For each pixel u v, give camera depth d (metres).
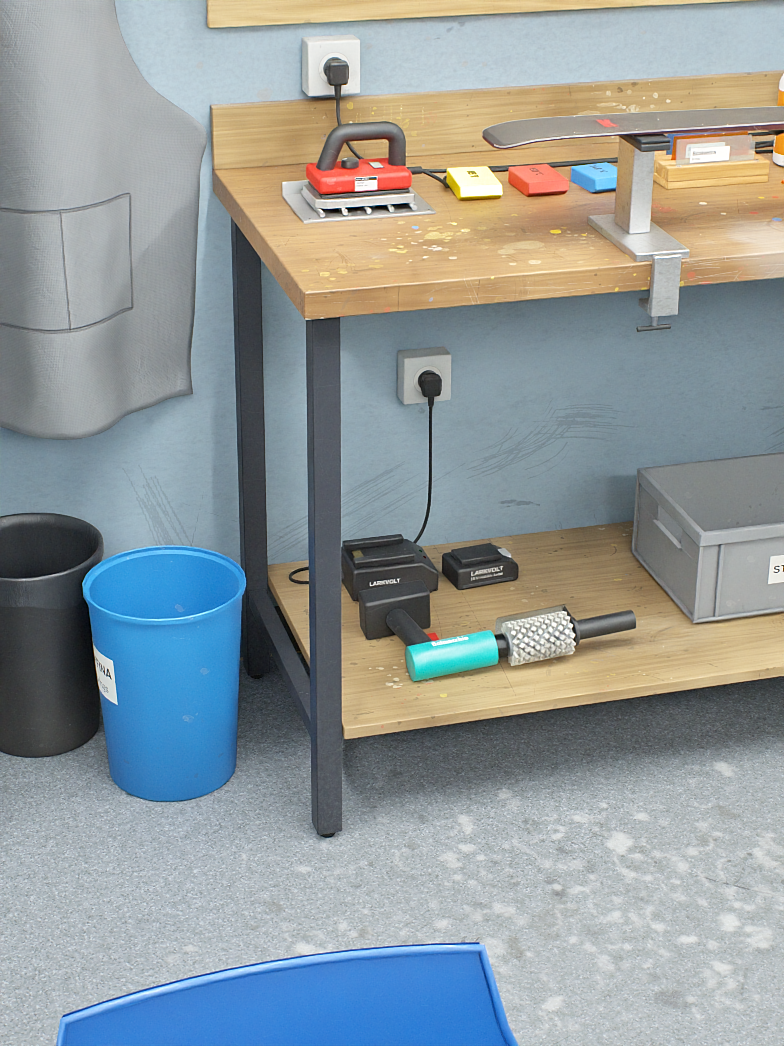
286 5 3.067
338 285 2.649
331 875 2.979
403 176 2.930
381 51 3.157
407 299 2.669
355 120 3.170
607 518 3.647
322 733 2.973
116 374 3.133
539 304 3.424
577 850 3.043
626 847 3.051
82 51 2.930
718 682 3.135
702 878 2.981
